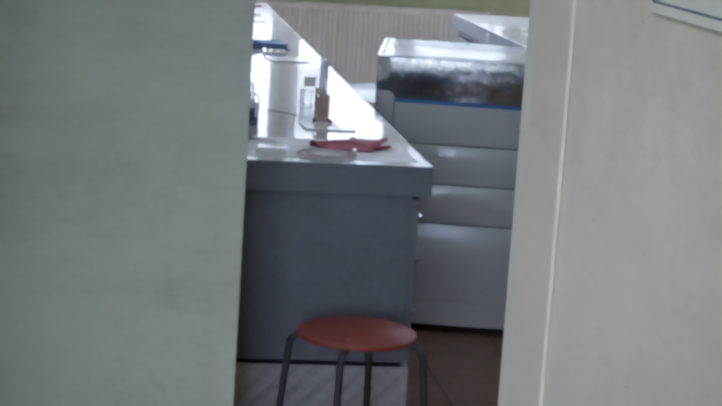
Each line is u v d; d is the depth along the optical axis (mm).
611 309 1482
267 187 4785
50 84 4005
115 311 4119
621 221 1463
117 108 4035
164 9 4008
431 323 6650
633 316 1420
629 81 1456
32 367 4117
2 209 4042
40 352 4113
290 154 4886
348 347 4370
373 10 11645
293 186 4794
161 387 4166
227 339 4166
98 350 4130
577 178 1604
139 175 4069
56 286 4090
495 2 11869
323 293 4885
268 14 9444
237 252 4131
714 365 1229
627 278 1440
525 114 2008
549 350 1679
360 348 4370
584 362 1557
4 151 4019
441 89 6502
